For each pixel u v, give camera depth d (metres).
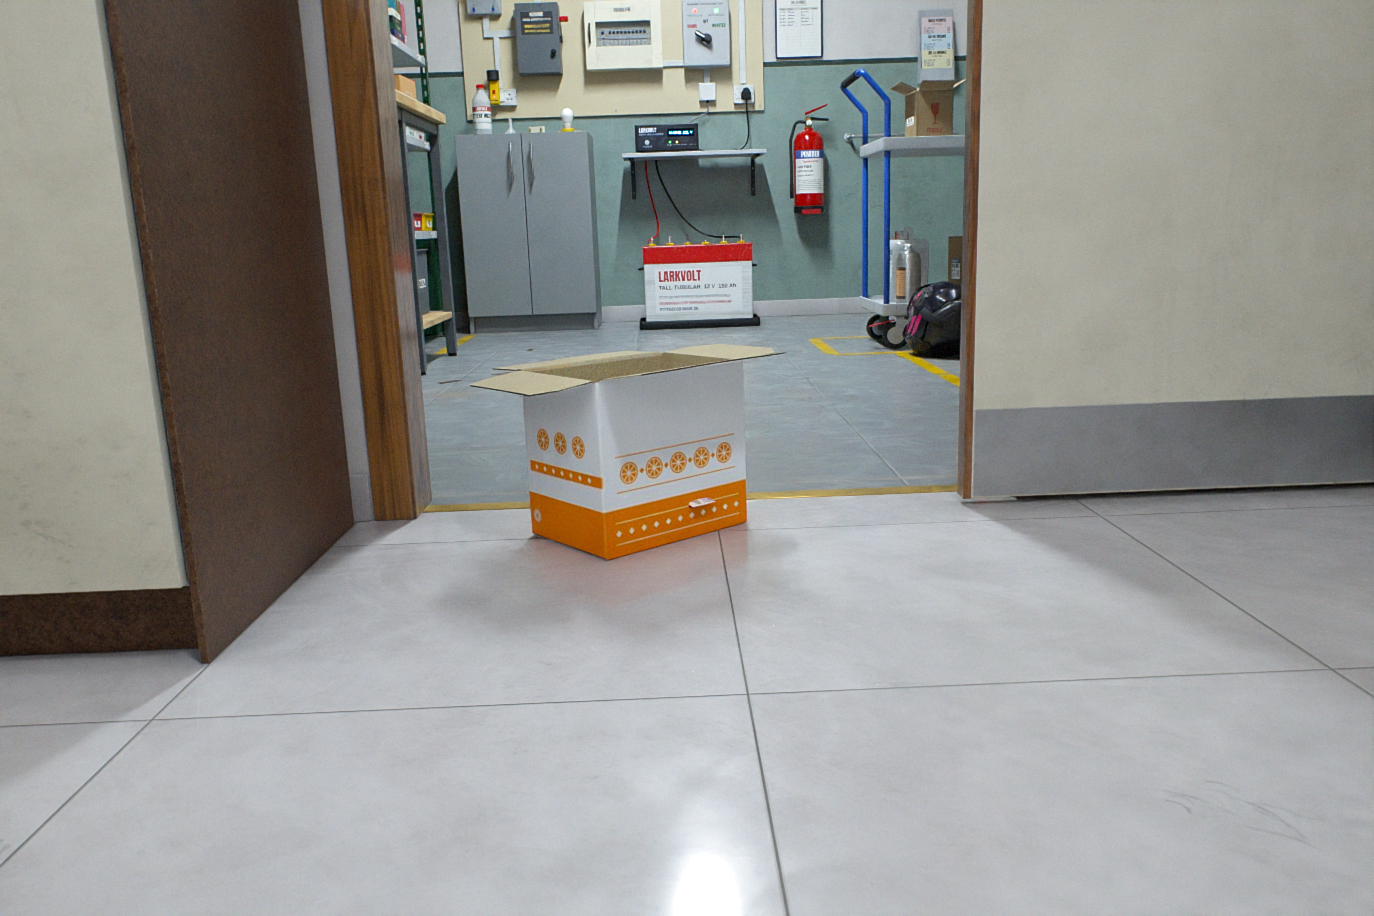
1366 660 1.124
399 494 1.799
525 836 0.851
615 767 0.955
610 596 1.399
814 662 1.168
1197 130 1.656
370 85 1.657
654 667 1.169
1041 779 0.910
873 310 4.003
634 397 1.536
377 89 1.666
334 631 1.309
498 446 2.403
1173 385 1.742
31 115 1.077
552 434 1.596
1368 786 0.882
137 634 1.262
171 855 0.842
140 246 1.127
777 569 1.485
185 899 0.785
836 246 5.424
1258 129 1.658
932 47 5.189
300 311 1.571
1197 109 1.649
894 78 5.254
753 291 5.462
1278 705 1.030
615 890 0.778
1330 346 1.735
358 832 0.865
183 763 0.990
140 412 1.145
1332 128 1.660
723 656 1.192
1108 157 1.661
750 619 1.301
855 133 5.306
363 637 1.286
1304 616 1.250
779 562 1.515
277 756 0.997
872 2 5.175
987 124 1.645
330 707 1.098
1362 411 1.760
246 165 1.388
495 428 2.624
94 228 1.102
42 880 0.815
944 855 0.807
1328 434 1.767
